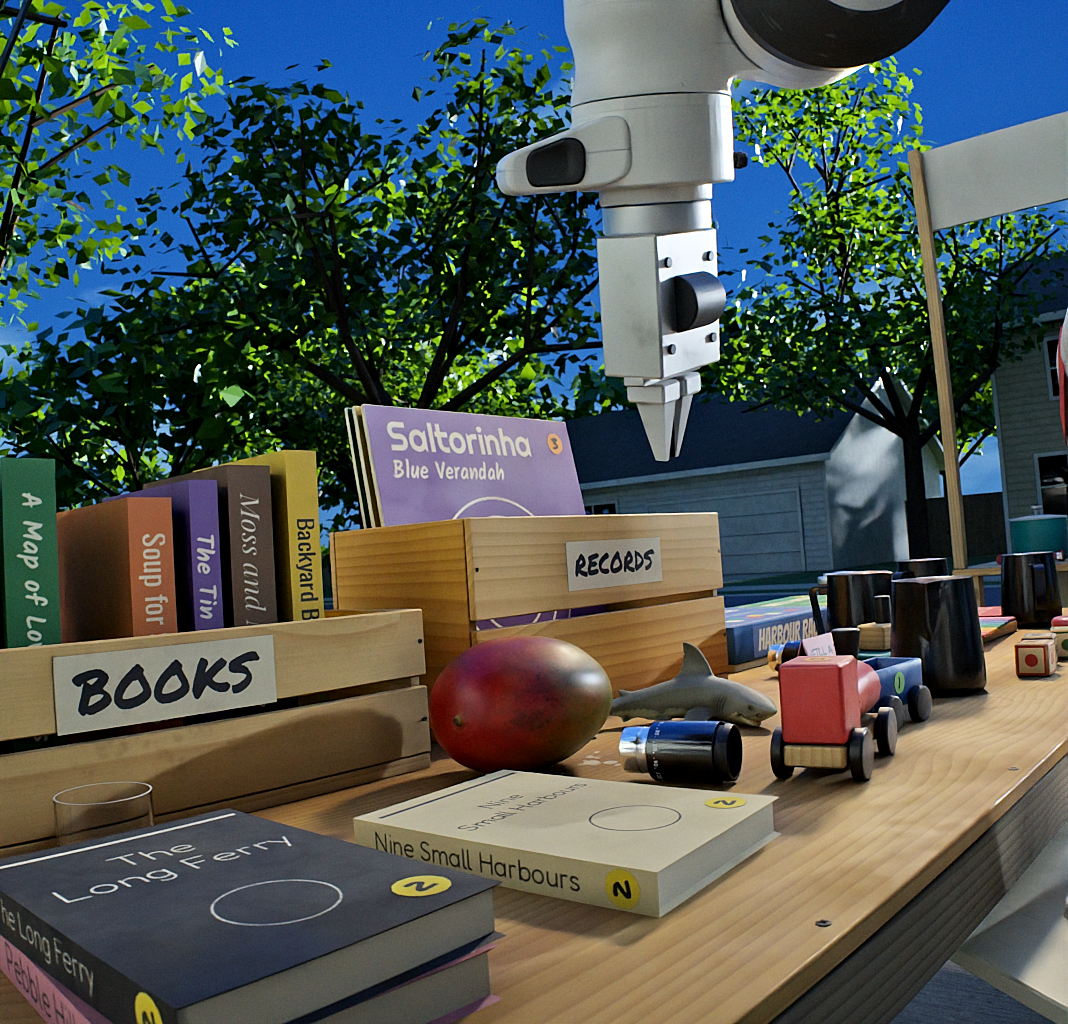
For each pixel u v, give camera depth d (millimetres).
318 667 655
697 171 484
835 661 592
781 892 407
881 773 599
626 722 860
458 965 315
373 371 10761
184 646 582
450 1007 310
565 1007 313
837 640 668
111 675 545
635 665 936
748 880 426
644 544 964
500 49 8229
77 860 375
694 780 609
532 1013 310
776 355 9479
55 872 358
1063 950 461
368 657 687
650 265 504
